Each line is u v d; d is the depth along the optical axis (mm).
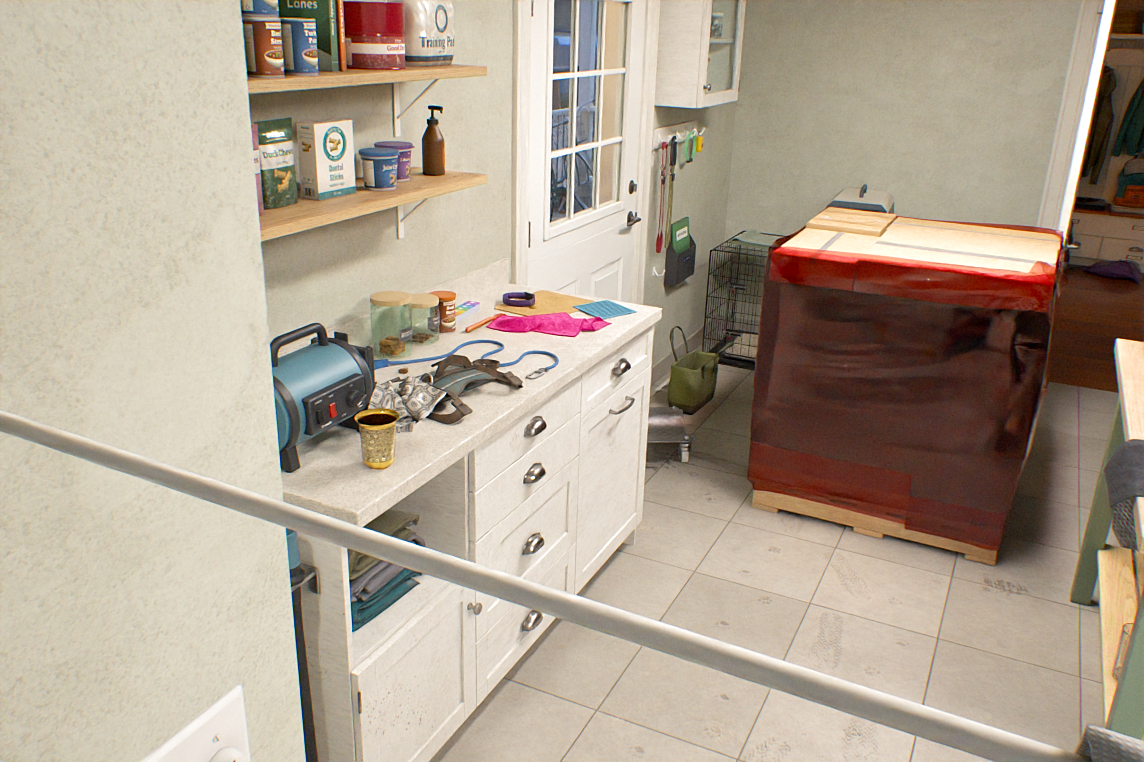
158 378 663
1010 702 2759
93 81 578
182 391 684
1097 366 5537
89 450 202
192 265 672
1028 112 4874
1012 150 4958
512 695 2722
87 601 643
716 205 5513
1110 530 3726
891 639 3024
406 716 2211
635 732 2597
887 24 5033
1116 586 2946
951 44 4932
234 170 691
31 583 602
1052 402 4983
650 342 3219
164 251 648
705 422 4597
